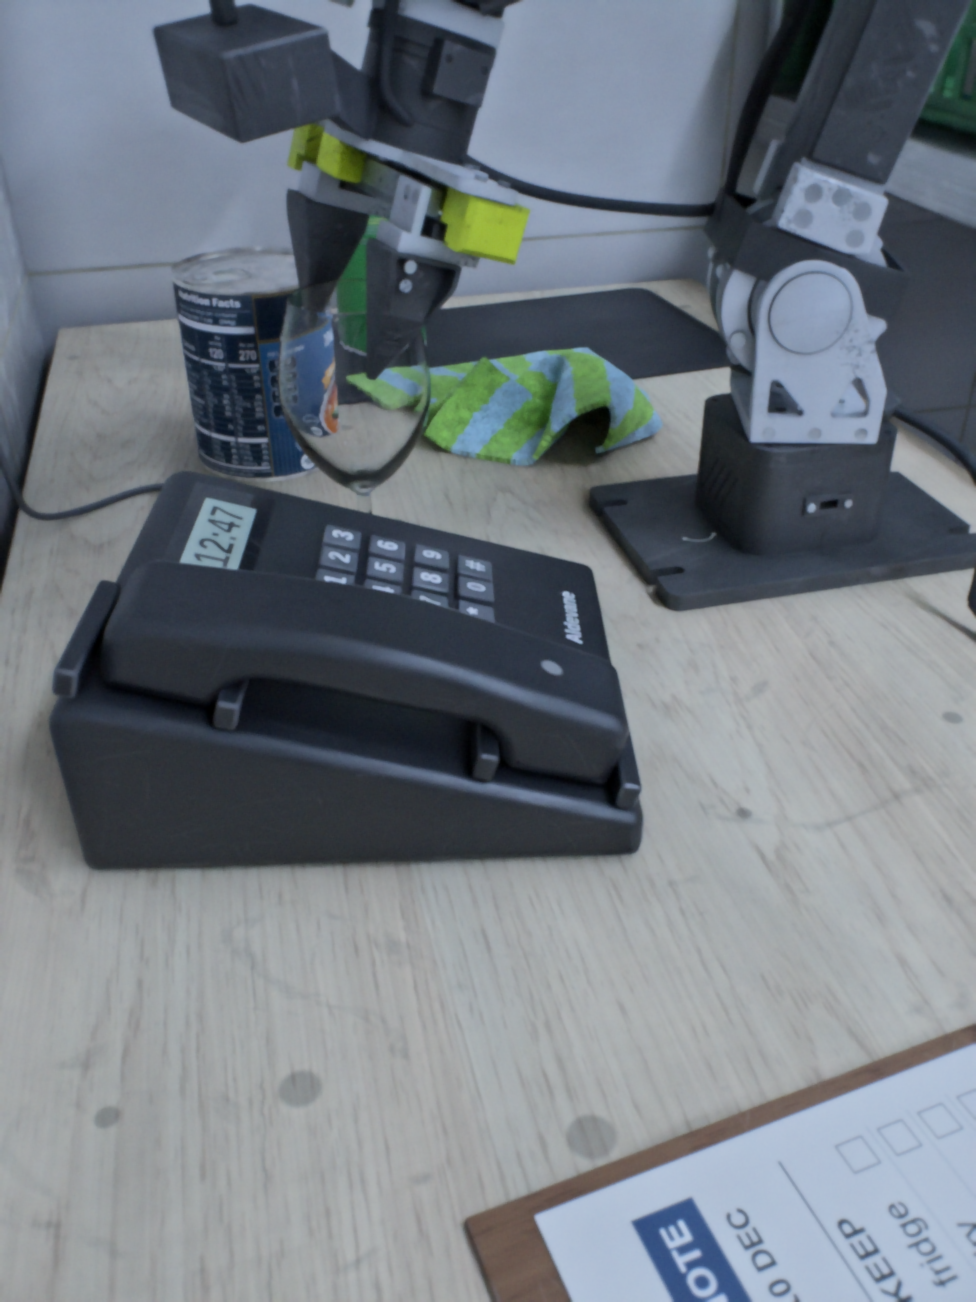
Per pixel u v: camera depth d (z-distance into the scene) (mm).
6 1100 336
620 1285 286
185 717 384
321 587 403
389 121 494
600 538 626
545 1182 313
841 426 556
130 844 406
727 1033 354
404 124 492
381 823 404
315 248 563
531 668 403
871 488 581
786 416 556
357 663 379
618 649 534
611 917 394
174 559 461
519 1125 328
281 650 376
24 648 539
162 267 951
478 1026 357
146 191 918
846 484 576
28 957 382
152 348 897
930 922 391
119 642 372
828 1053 347
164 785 392
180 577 394
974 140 778
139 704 383
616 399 684
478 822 405
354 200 560
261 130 447
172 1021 360
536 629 496
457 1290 289
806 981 370
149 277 953
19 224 909
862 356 537
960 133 795
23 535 635
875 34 472
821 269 517
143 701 385
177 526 483
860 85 483
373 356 516
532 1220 301
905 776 456
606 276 1045
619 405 685
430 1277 292
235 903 401
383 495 674
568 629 503
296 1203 309
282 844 408
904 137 493
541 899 402
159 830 403
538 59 936
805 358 539
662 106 978
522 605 510
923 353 1166
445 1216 306
